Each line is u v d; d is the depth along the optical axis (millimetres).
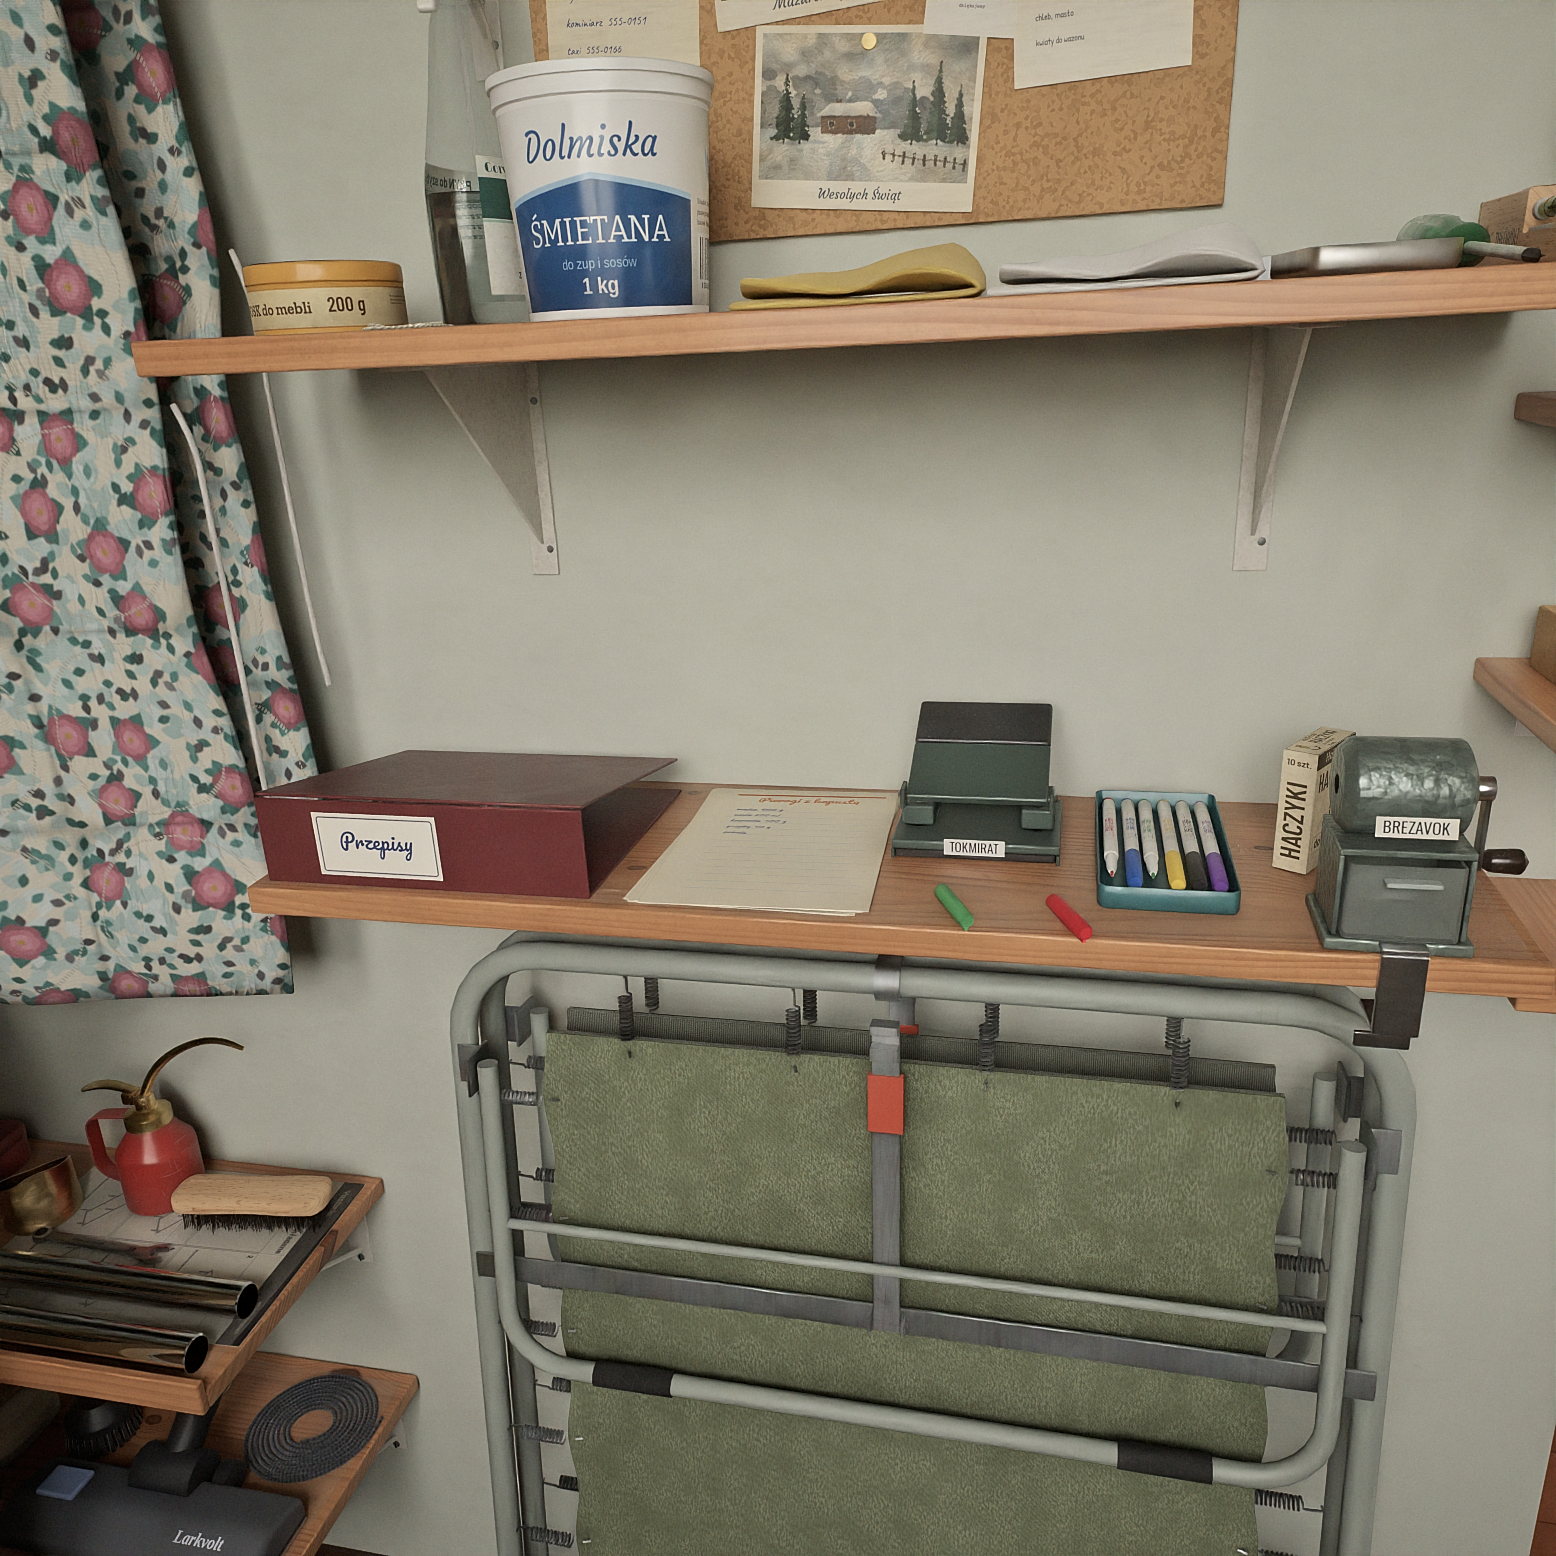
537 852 801
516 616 997
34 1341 1026
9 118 795
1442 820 661
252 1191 1158
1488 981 676
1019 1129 891
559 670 1005
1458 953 679
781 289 679
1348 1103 885
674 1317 999
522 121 682
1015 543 888
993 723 877
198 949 996
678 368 900
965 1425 933
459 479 968
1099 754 927
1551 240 634
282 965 1016
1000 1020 1022
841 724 965
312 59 886
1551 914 832
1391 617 848
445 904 817
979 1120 896
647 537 949
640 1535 1065
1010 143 796
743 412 900
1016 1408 944
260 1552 1101
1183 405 833
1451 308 574
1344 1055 964
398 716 1054
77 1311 1083
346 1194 1214
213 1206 1149
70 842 974
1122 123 779
